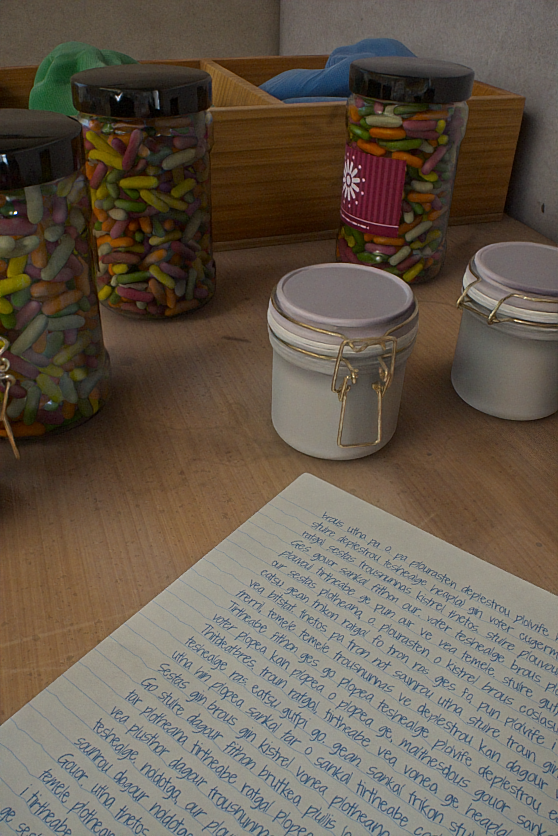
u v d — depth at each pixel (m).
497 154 0.673
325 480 0.381
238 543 0.340
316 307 0.354
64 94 0.608
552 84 0.651
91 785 0.243
